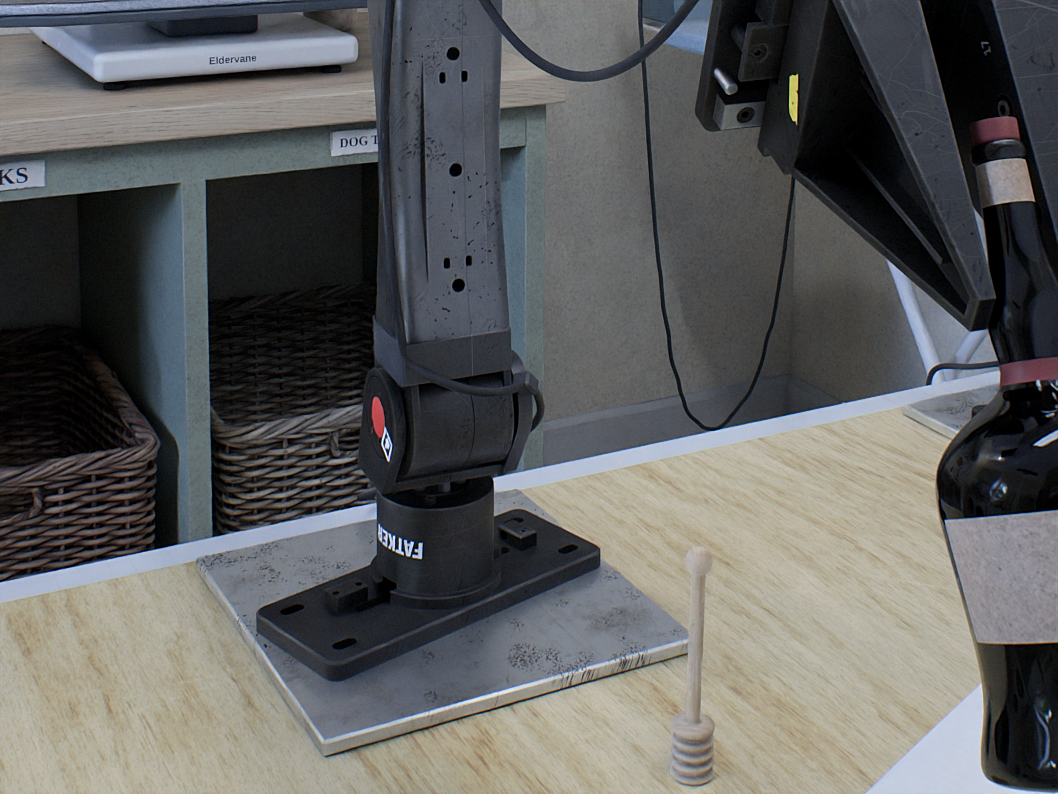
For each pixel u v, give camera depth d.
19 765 0.774
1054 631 0.394
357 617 0.876
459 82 0.852
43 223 2.521
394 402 0.855
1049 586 0.395
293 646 0.853
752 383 3.028
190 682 0.846
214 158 2.008
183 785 0.760
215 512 2.181
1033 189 0.453
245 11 2.086
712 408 3.133
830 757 0.787
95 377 2.318
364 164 2.738
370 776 0.769
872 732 0.808
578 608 0.907
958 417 1.181
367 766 0.776
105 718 0.813
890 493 1.076
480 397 0.865
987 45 0.469
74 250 2.548
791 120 0.484
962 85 0.483
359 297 2.695
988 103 0.471
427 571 0.885
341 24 2.477
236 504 2.125
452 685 0.830
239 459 2.108
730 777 0.770
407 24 0.837
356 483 2.190
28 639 0.886
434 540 0.882
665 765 0.779
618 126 2.975
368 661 0.843
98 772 0.770
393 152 0.851
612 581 0.938
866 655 0.878
